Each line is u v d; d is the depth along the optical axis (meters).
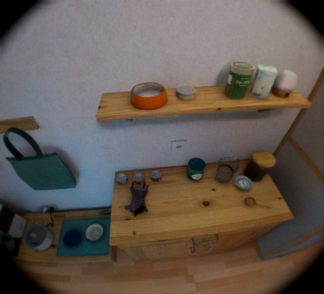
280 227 1.064
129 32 0.522
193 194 0.945
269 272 1.233
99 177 1.100
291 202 0.963
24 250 1.139
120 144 0.896
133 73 0.627
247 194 0.934
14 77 0.569
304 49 0.601
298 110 0.847
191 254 1.306
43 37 0.492
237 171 1.050
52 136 0.804
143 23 0.507
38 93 0.634
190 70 0.641
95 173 1.063
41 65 0.557
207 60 0.618
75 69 0.588
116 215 0.865
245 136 0.955
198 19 0.511
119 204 0.909
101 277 1.255
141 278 1.256
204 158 1.067
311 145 0.800
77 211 1.396
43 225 1.187
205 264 1.322
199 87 0.687
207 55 0.604
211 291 1.172
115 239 0.779
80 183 1.130
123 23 0.500
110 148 0.911
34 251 1.143
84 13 0.462
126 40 0.539
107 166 1.023
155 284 1.224
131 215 0.865
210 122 0.849
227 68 0.648
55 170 0.861
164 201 0.918
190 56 0.601
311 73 0.685
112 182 1.159
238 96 0.602
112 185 1.188
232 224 0.818
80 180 1.104
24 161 0.810
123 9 0.470
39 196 1.214
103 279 1.245
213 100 0.611
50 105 0.681
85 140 0.848
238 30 0.544
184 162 1.076
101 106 0.597
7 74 0.555
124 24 0.502
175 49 0.578
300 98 0.627
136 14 0.485
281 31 0.549
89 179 1.105
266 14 0.504
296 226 0.918
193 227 0.815
